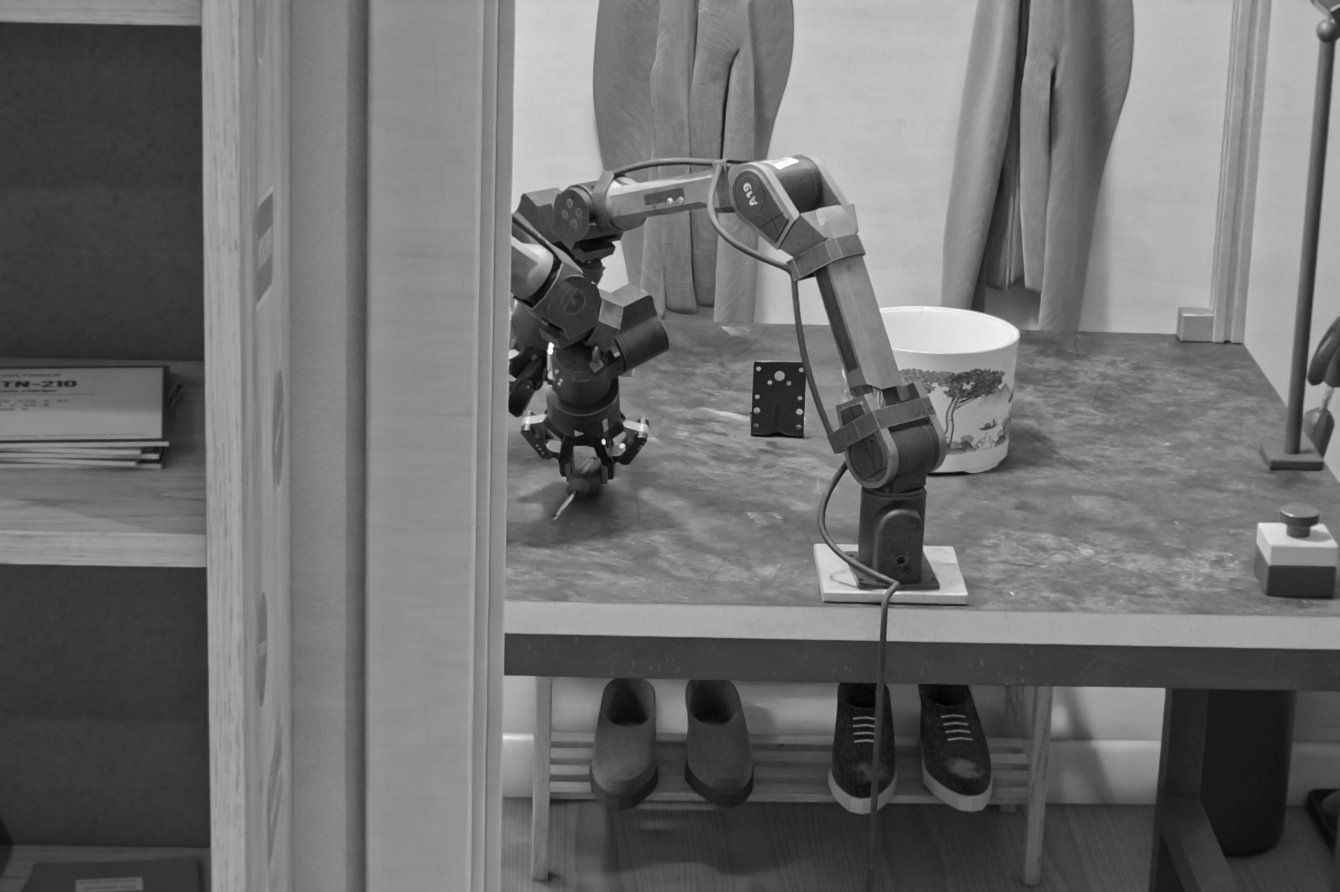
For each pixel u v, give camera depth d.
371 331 1.975
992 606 3.200
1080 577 3.289
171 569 2.020
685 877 4.555
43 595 2.020
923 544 3.247
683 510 3.445
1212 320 4.148
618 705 4.698
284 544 1.959
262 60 1.729
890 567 3.199
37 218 1.950
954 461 3.586
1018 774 4.639
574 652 3.196
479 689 2.063
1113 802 4.852
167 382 1.882
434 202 1.954
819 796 4.547
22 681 2.036
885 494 3.207
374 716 2.049
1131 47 4.525
